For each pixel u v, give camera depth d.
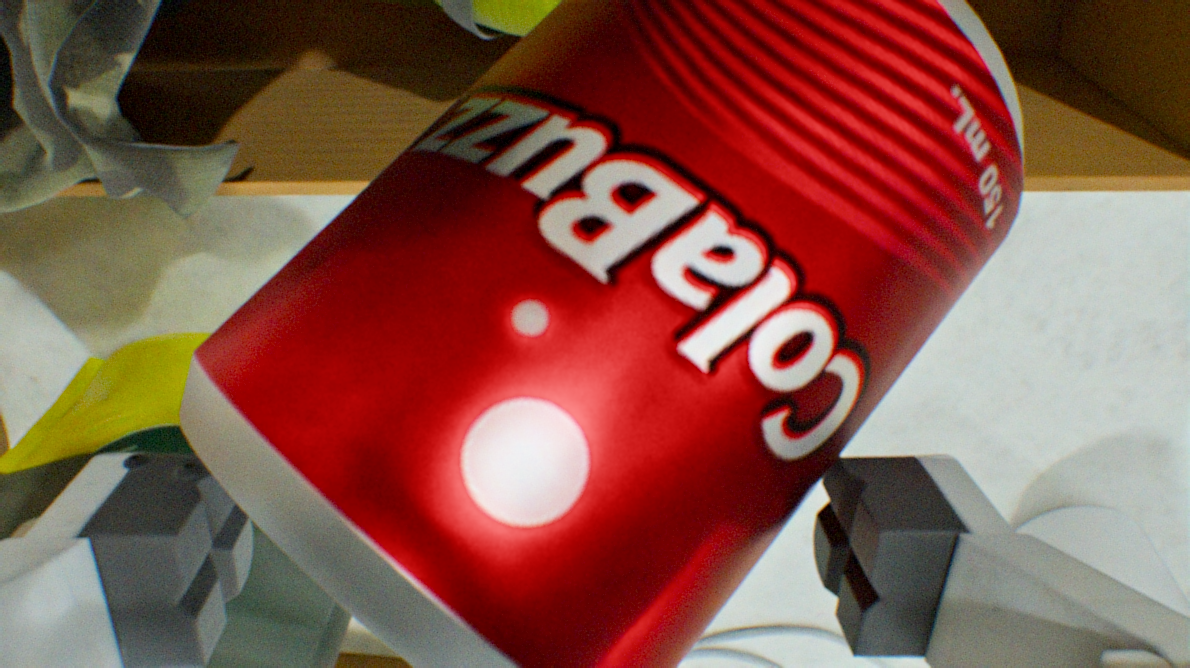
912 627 0.092
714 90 0.083
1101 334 0.299
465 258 0.078
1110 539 0.326
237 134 0.215
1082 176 0.172
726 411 0.080
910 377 0.316
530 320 0.076
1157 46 0.191
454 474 0.072
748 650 0.413
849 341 0.087
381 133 0.211
